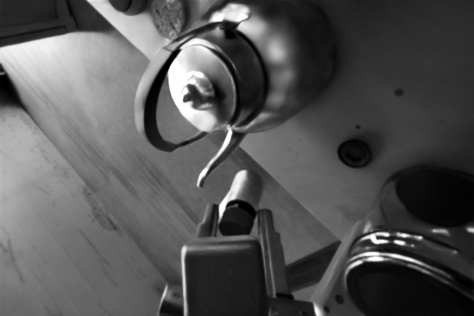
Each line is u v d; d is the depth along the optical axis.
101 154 2.747
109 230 3.259
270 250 0.207
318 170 0.362
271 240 0.217
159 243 2.789
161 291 3.066
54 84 2.728
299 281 1.650
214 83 0.234
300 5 0.253
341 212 0.368
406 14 0.239
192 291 0.081
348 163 0.325
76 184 3.448
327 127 0.329
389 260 0.193
